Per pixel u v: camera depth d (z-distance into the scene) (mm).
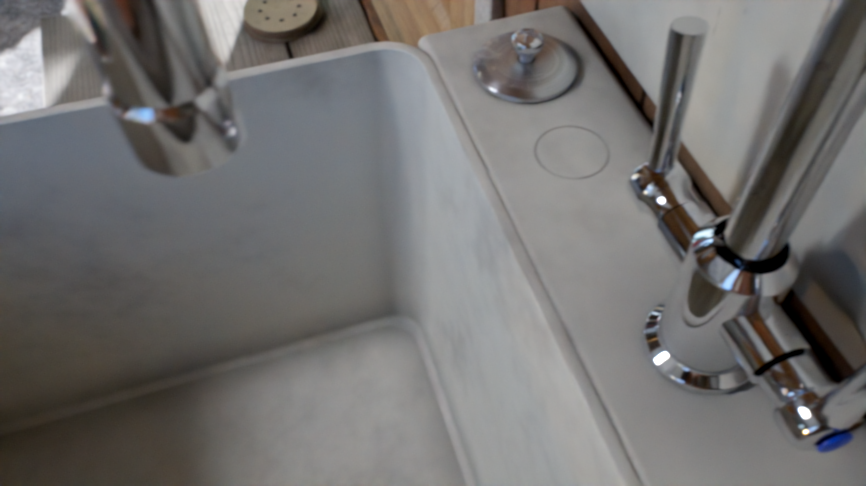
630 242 415
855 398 266
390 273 700
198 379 715
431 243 609
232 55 1295
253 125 535
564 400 385
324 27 1338
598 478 364
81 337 638
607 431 350
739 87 375
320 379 712
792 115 249
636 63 467
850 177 319
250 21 1312
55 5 1977
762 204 279
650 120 481
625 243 415
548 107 481
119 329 645
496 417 529
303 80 520
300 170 578
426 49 521
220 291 649
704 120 411
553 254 411
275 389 707
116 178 533
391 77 537
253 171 565
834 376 374
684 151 451
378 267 690
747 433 348
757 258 300
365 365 720
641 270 404
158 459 669
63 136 498
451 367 641
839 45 224
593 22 526
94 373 676
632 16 457
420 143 564
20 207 528
